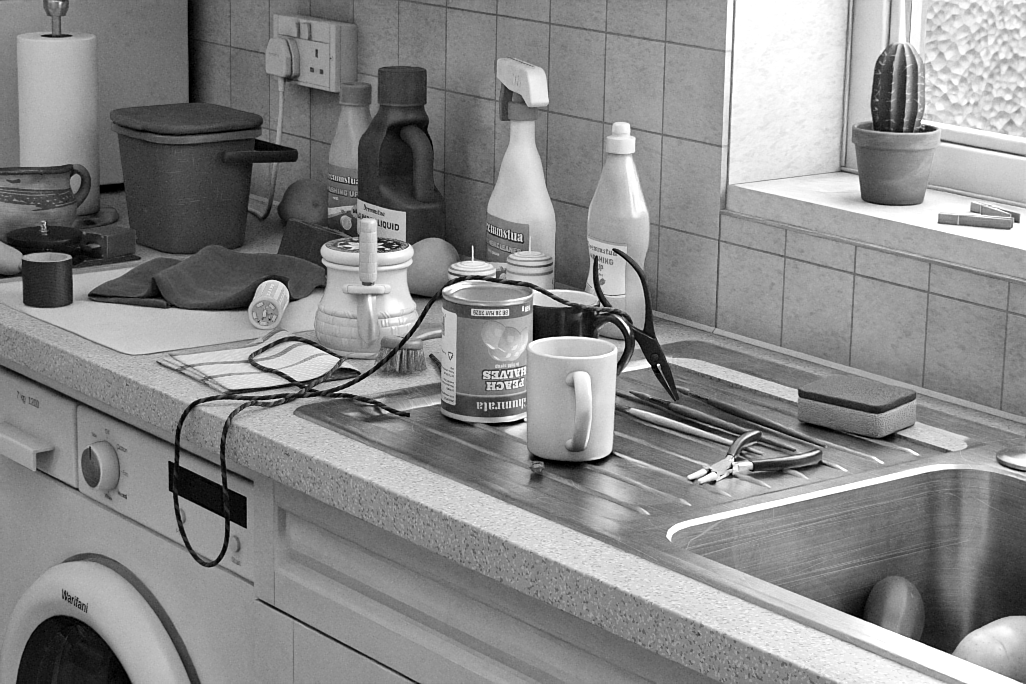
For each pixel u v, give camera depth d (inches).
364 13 121.39
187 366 95.45
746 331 101.99
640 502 80.59
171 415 92.17
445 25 116.11
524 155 106.05
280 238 121.57
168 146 115.48
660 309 106.22
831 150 105.51
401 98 112.39
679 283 104.99
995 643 80.54
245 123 116.81
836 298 97.50
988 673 65.46
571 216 110.33
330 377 94.62
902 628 80.33
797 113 103.85
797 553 80.97
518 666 79.44
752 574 79.84
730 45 100.89
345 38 121.77
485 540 76.91
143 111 118.89
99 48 130.41
